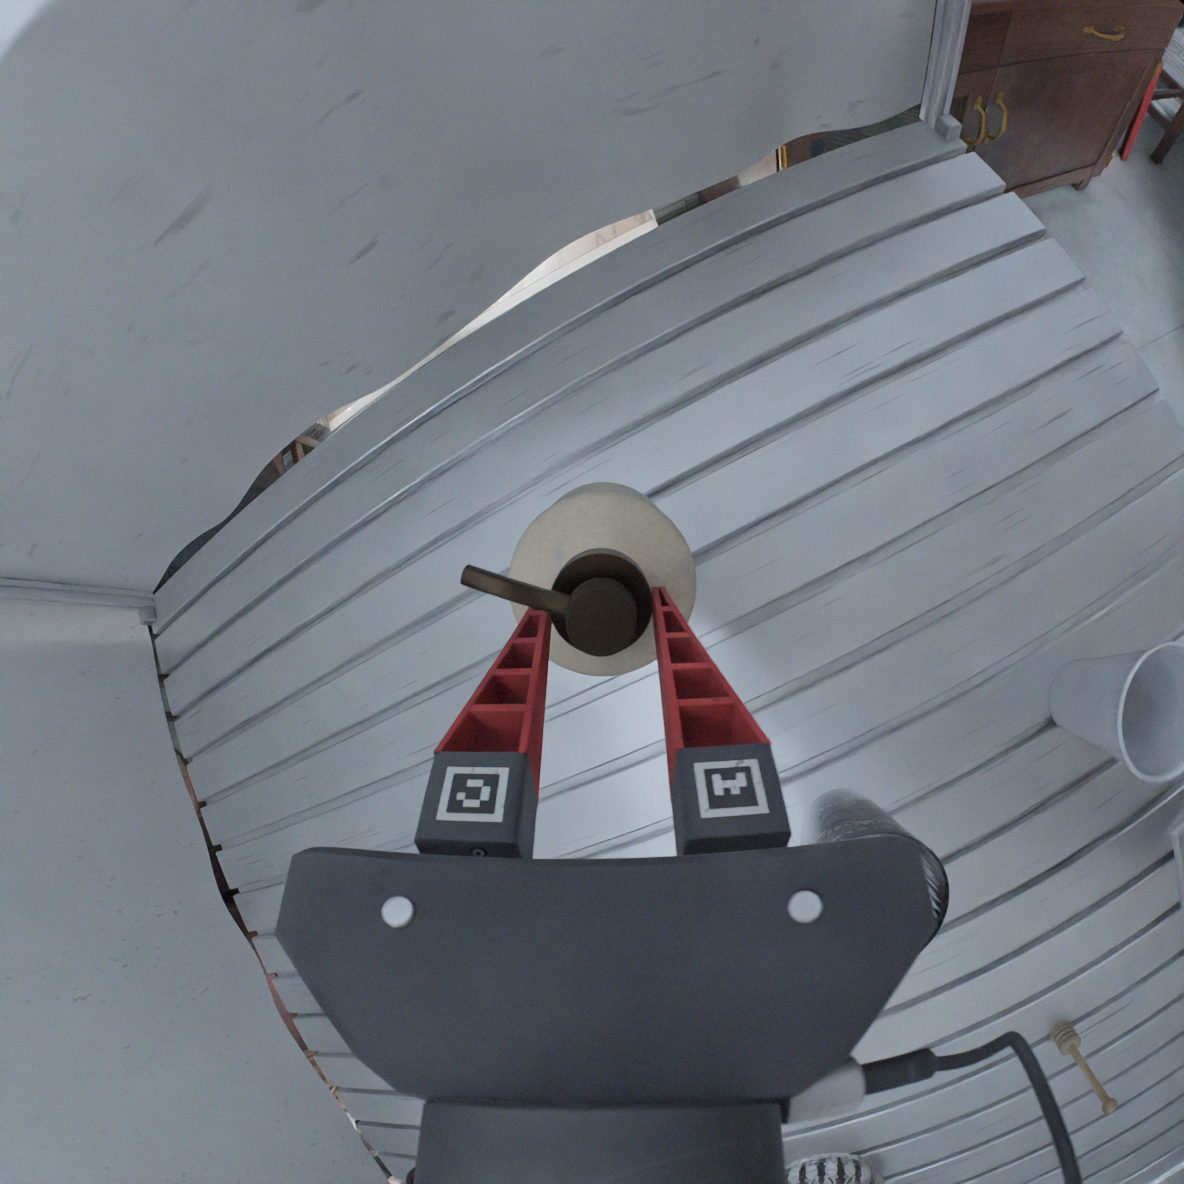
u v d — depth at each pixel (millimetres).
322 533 501
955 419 337
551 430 433
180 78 159
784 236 381
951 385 337
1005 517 322
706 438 394
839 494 362
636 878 86
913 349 347
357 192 291
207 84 171
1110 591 291
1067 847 287
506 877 88
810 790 356
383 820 462
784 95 326
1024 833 301
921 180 342
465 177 326
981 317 329
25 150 134
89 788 440
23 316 227
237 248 280
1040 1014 273
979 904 307
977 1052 62
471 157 312
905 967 68
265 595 535
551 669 421
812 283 373
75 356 285
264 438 499
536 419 437
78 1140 214
